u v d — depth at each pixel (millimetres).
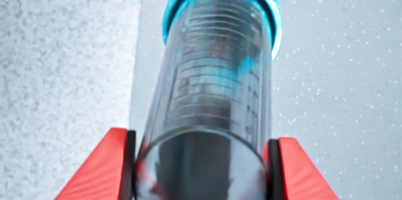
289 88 1383
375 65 1404
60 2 393
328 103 1398
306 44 1378
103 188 175
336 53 1389
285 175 183
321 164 1411
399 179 1440
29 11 391
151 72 1339
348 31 1387
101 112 404
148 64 1336
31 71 395
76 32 397
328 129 1405
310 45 1379
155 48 1335
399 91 1418
